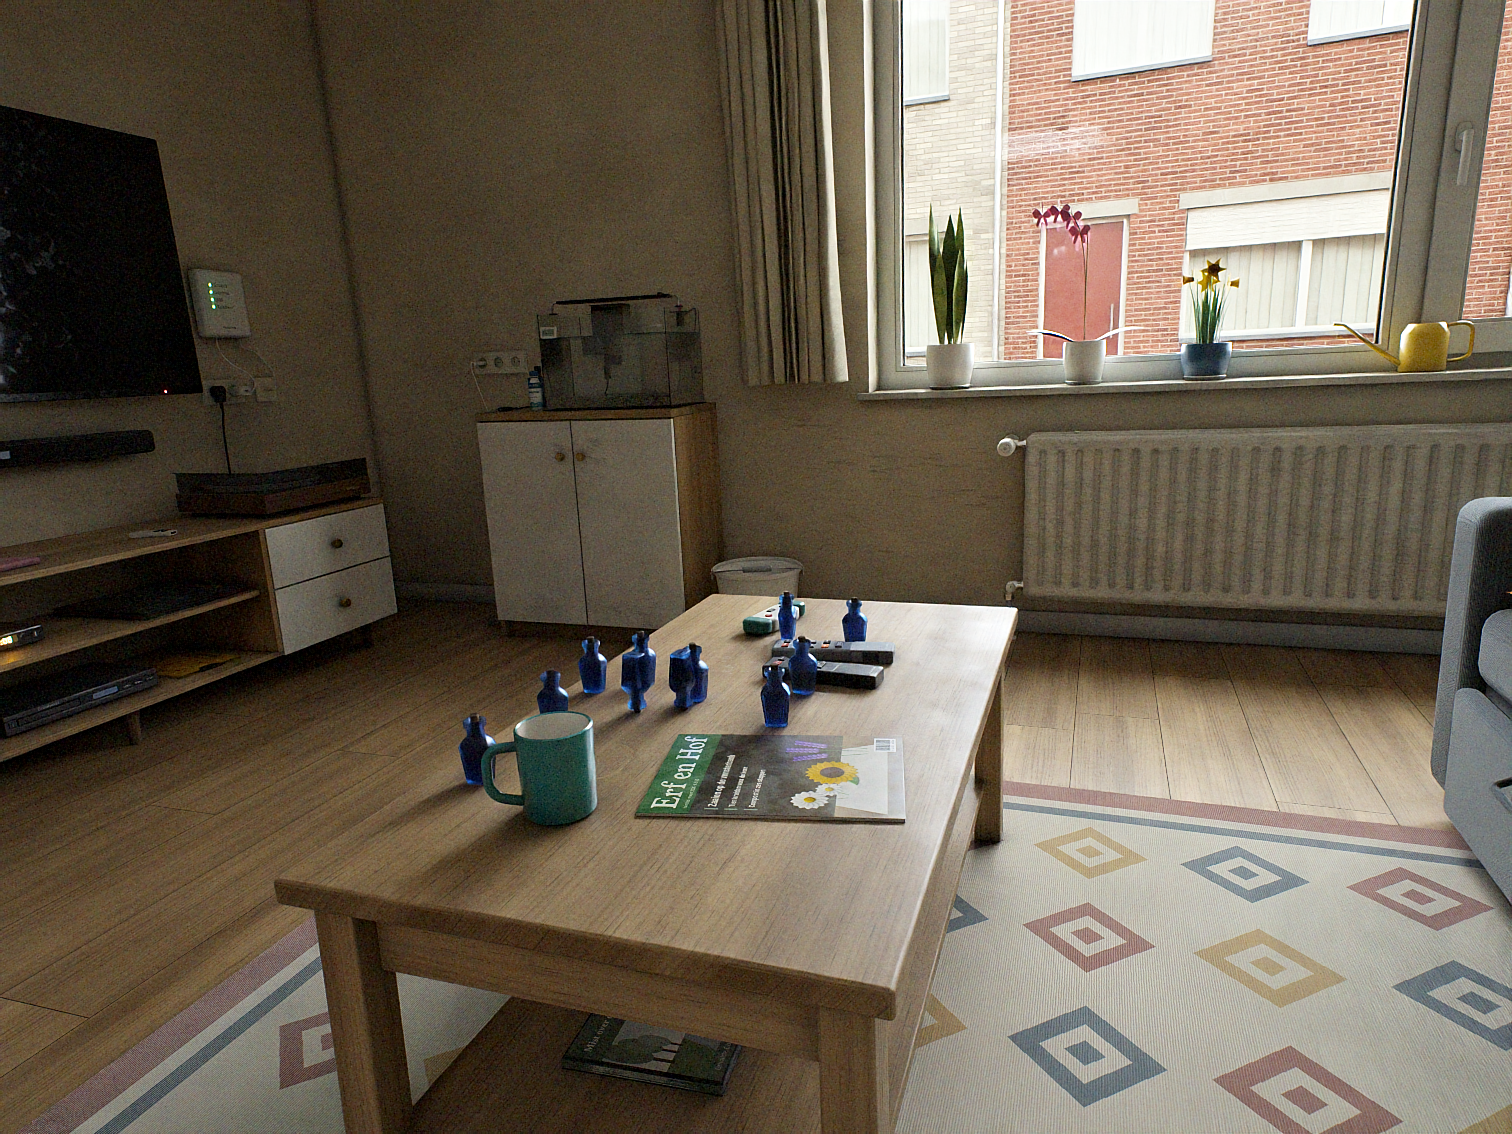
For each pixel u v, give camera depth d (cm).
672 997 84.4
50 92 262.5
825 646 146.2
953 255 292.6
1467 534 166.9
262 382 325.7
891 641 155.0
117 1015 142.0
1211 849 170.8
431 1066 126.8
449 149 337.4
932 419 301.0
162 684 254.7
